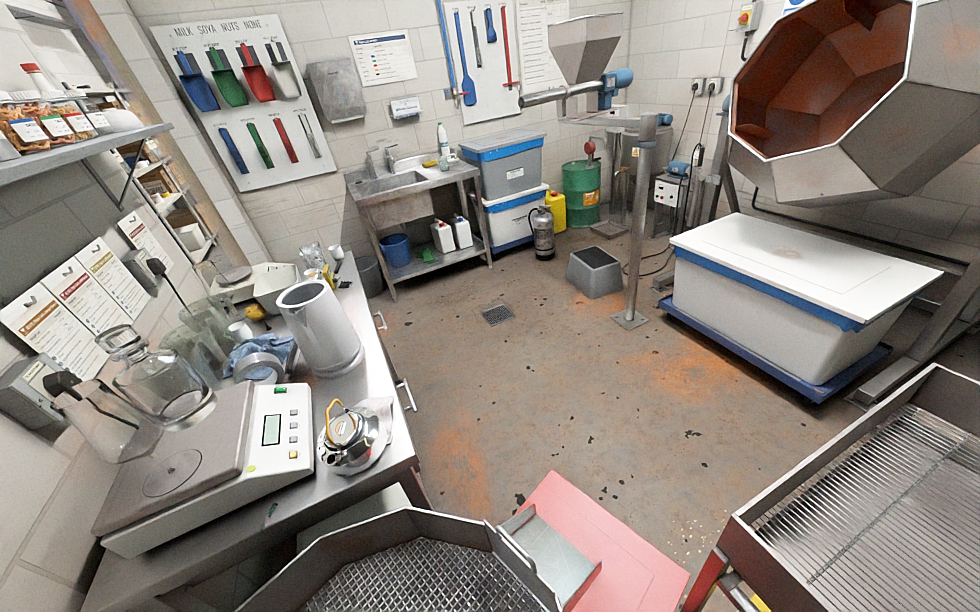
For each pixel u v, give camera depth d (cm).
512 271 312.0
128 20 189.2
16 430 64.5
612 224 362.1
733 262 173.8
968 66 113.5
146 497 64.0
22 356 70.4
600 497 148.6
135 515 62.3
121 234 114.5
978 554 68.0
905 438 87.3
